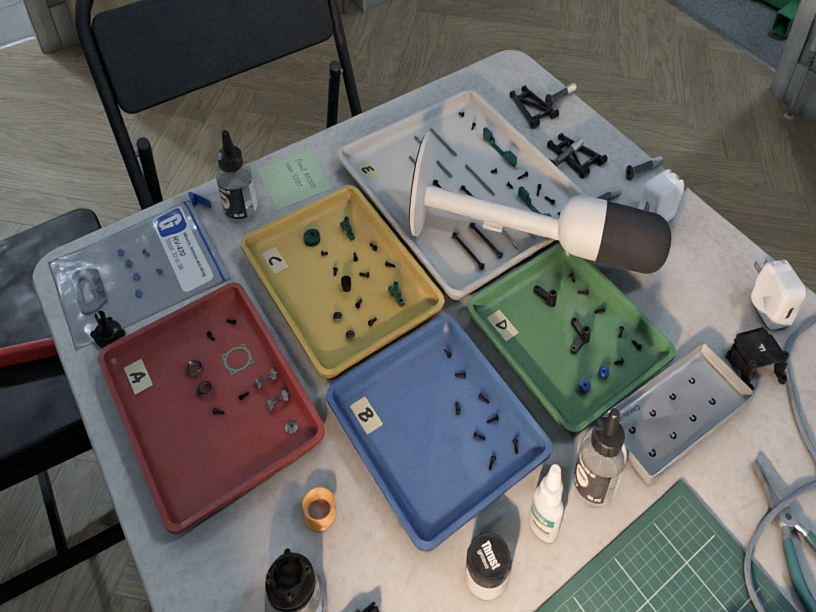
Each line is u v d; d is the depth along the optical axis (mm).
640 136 2238
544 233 768
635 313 718
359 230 795
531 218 765
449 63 2450
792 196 2088
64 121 2182
